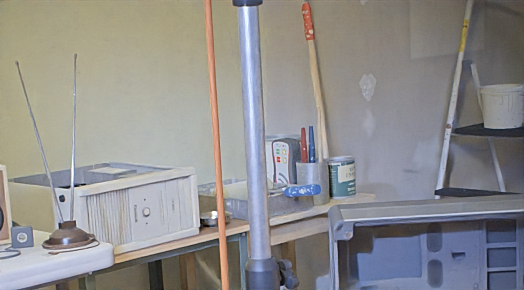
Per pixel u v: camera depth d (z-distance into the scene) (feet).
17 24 10.856
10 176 10.994
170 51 12.144
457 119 15.699
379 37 14.397
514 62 16.438
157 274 12.183
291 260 13.392
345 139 14.197
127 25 11.723
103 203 9.845
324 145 13.416
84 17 11.357
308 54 13.570
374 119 14.524
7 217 8.945
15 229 8.764
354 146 14.327
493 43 16.041
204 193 12.508
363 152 14.457
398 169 14.970
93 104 11.551
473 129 14.971
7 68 10.837
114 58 11.661
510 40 16.305
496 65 16.154
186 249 10.578
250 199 4.652
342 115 14.106
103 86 11.608
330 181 12.351
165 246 10.264
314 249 14.053
